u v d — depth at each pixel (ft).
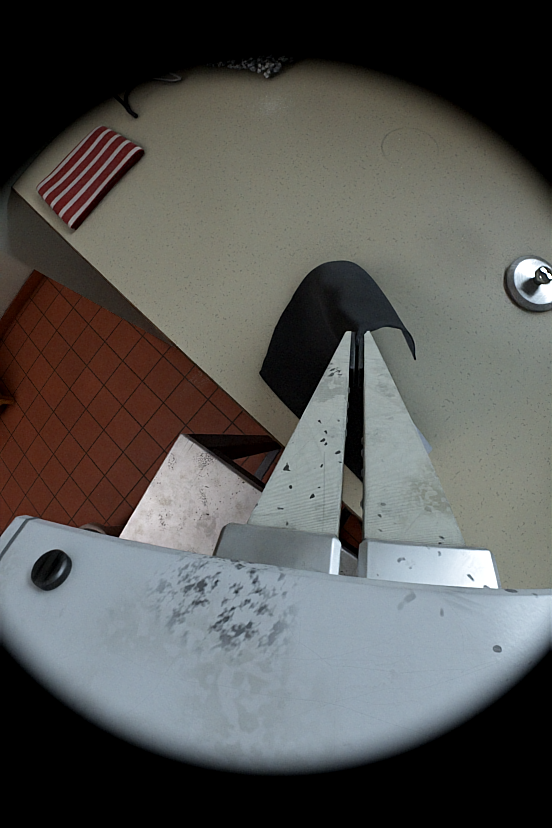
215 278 1.252
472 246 1.077
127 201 1.370
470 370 1.053
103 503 4.586
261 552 0.206
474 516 1.018
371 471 0.254
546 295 0.993
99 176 1.388
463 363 1.059
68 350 4.903
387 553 0.193
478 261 1.070
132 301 1.317
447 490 1.041
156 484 1.348
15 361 5.129
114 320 4.770
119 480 4.559
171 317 1.276
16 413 5.039
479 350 1.051
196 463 1.321
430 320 1.089
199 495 1.308
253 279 1.222
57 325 4.990
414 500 0.227
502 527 0.997
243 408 1.192
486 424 1.032
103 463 4.629
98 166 1.399
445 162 1.113
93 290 2.740
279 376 1.162
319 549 0.202
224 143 1.299
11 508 4.939
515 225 1.049
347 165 1.186
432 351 1.081
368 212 1.157
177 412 4.459
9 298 4.902
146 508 1.349
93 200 1.372
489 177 1.076
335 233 1.175
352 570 1.176
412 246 1.118
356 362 0.446
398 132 1.156
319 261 1.178
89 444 4.699
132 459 4.541
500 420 1.023
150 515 1.343
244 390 1.197
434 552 0.188
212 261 1.260
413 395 1.084
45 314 5.065
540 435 0.994
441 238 1.099
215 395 4.372
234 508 1.277
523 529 0.982
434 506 0.221
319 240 1.184
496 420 1.026
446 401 1.062
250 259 1.230
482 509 1.014
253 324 1.209
